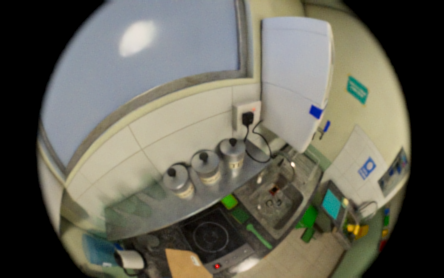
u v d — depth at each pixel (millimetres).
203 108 271
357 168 279
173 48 151
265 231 453
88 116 77
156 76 179
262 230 461
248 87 307
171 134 258
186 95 225
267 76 279
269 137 618
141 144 214
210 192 294
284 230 424
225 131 371
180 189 224
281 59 196
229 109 323
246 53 246
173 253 337
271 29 134
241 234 461
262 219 513
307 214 782
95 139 116
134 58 105
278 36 140
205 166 256
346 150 392
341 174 464
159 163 282
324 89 139
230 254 332
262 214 673
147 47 107
